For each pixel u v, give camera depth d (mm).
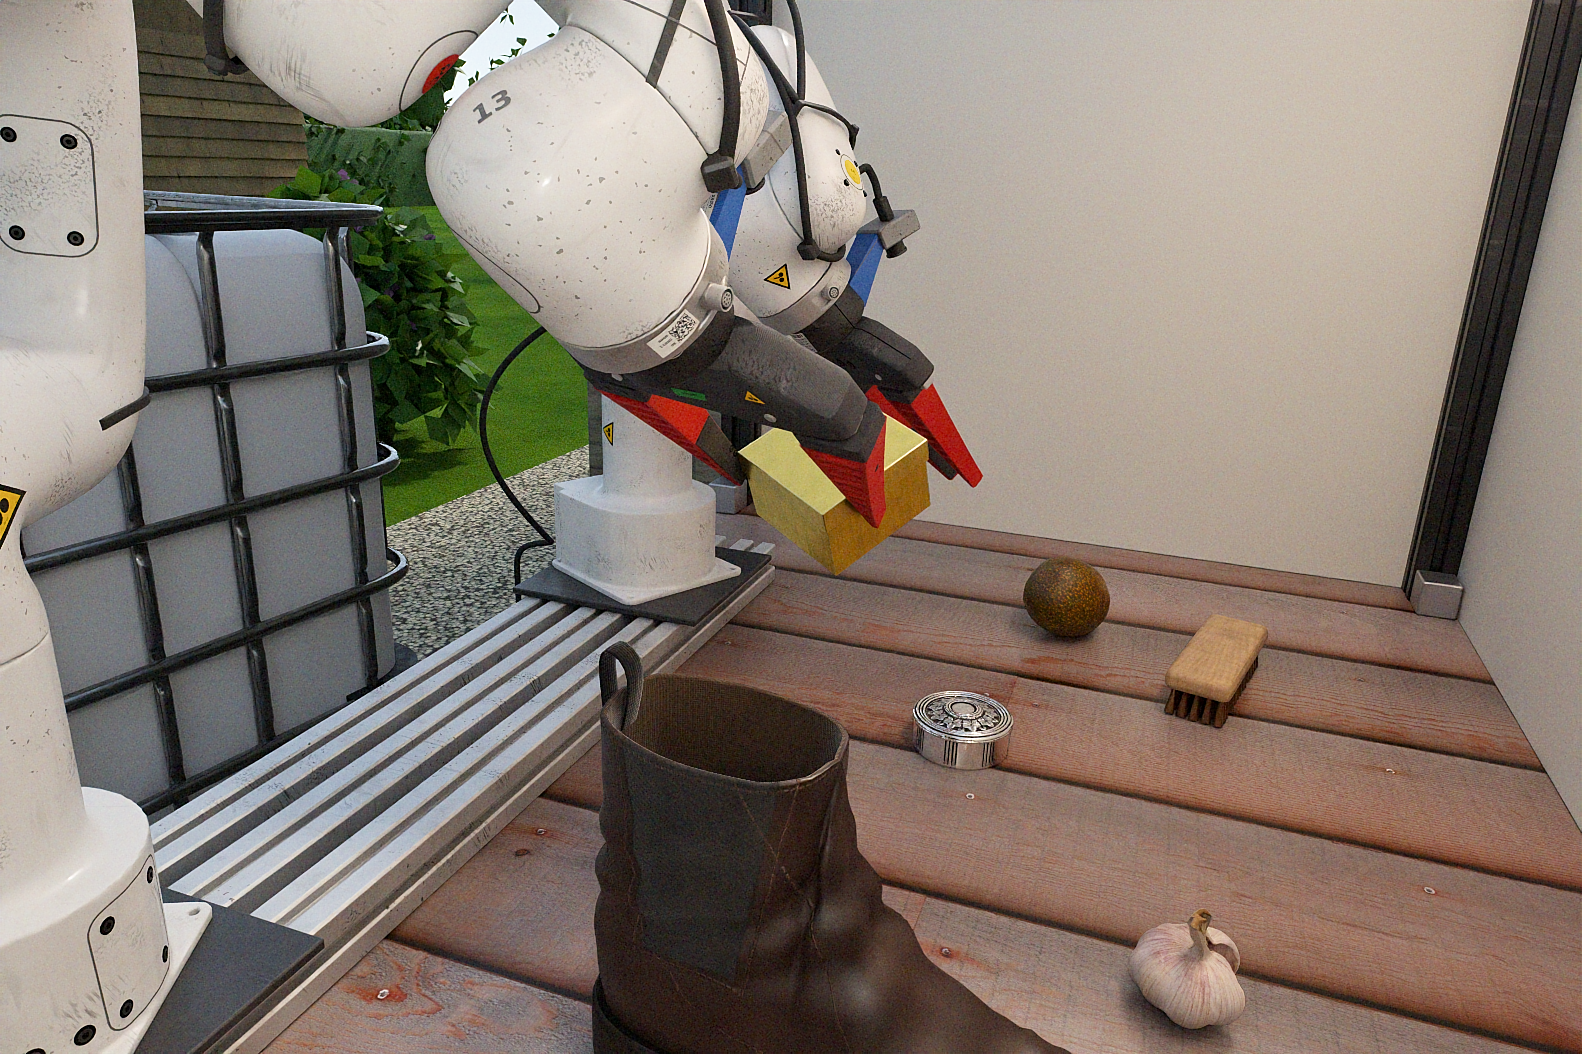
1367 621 1068
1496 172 1019
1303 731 848
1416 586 1103
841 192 718
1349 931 621
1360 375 1117
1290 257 1109
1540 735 821
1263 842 703
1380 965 595
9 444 405
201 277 1576
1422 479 1125
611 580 949
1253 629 936
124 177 467
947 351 1259
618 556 939
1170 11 1084
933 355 1266
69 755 445
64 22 426
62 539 1483
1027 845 691
